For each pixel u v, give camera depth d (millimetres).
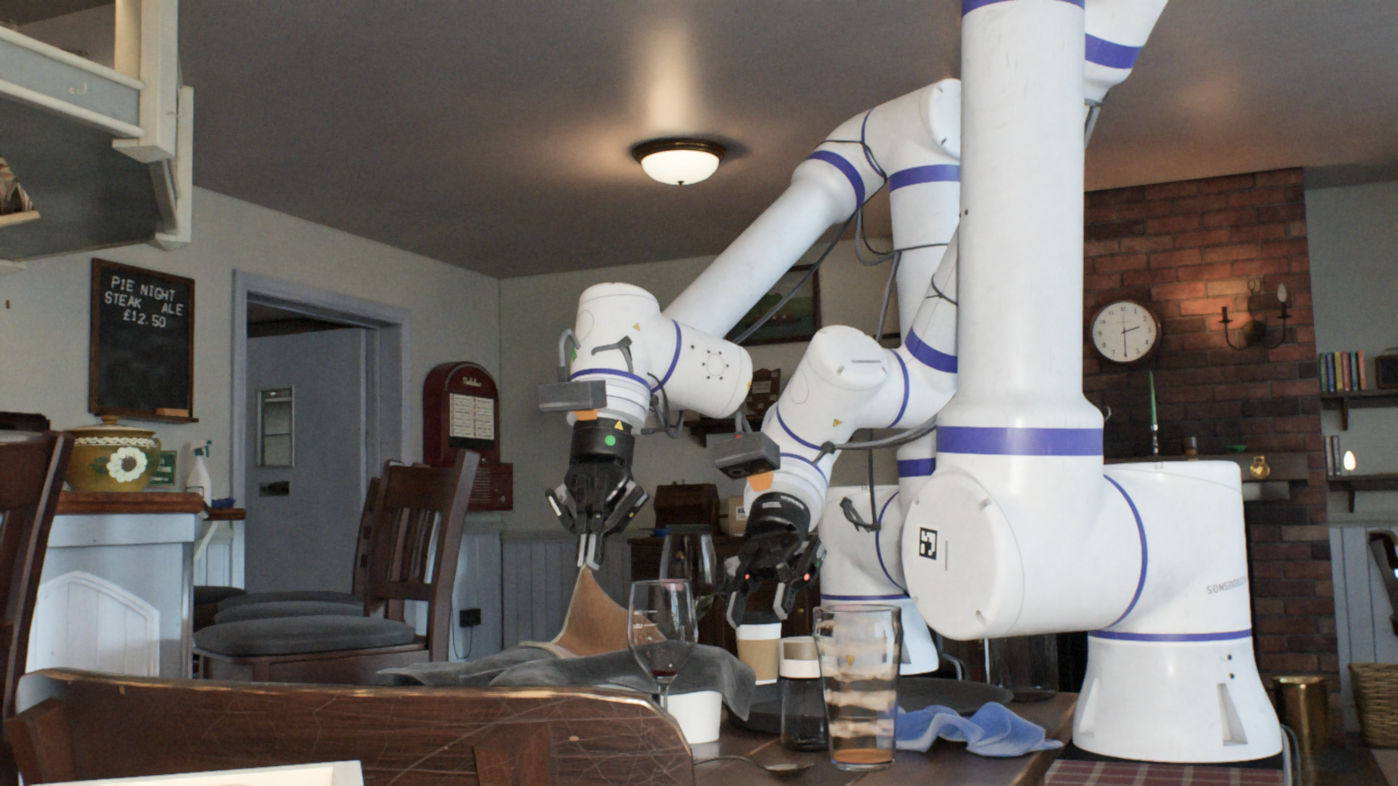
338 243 6030
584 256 6802
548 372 7181
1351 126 4803
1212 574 1238
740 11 3560
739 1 3491
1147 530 1207
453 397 6631
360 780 581
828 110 4453
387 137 4629
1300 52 3999
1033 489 1155
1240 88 4331
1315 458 5245
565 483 1502
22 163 3177
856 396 1503
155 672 2804
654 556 6348
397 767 706
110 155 3130
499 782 663
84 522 2621
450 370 6624
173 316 5040
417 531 3243
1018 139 1183
